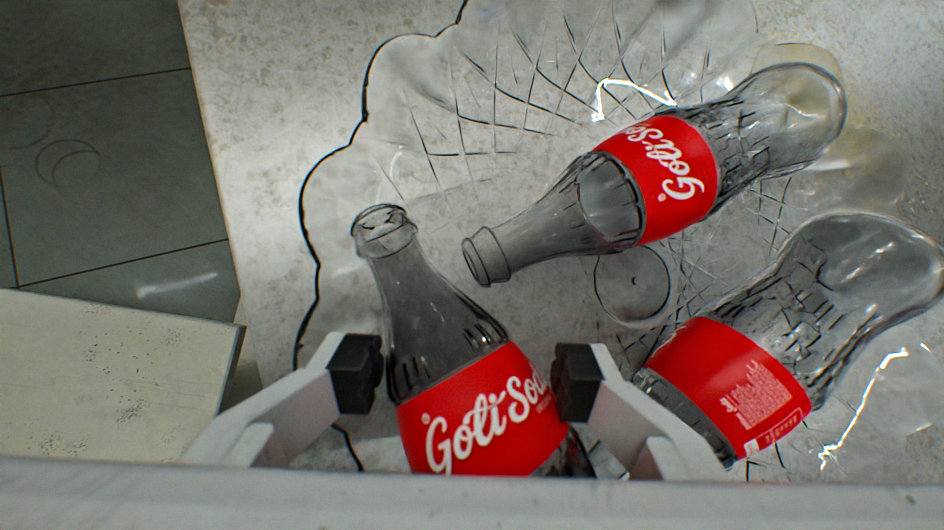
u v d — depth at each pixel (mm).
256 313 134
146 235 874
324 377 81
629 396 79
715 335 122
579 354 93
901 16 227
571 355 92
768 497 52
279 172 142
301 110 147
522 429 84
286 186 142
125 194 878
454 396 86
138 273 860
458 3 167
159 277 867
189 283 878
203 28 144
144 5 946
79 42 904
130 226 870
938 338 195
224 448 61
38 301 222
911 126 214
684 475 61
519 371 95
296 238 140
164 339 232
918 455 182
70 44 899
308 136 146
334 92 151
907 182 207
